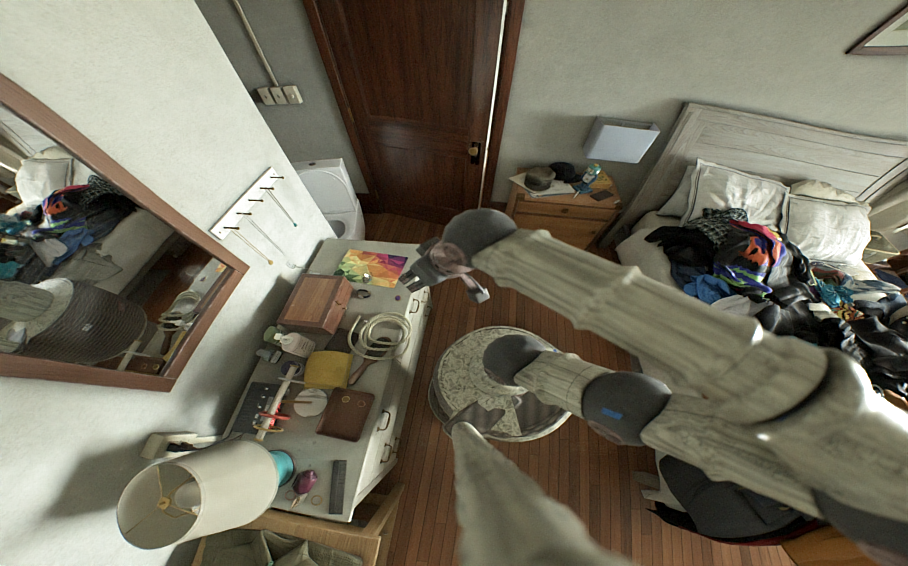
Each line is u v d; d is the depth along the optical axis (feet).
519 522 0.276
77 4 1.138
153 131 1.684
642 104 4.503
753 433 0.492
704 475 2.855
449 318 6.436
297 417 2.771
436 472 4.686
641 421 0.939
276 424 2.703
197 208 2.185
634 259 5.596
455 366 2.332
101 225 1.499
